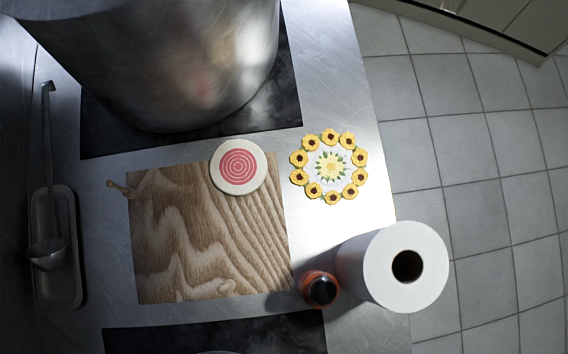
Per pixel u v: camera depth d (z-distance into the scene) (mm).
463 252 1480
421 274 448
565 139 1565
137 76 479
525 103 1597
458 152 1555
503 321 1423
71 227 674
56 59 469
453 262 1474
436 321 1433
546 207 1507
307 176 700
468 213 1508
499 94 1604
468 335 1418
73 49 403
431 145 1561
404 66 1625
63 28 353
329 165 706
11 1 326
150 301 667
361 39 1649
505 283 1452
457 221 1503
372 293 445
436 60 1632
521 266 1463
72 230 673
